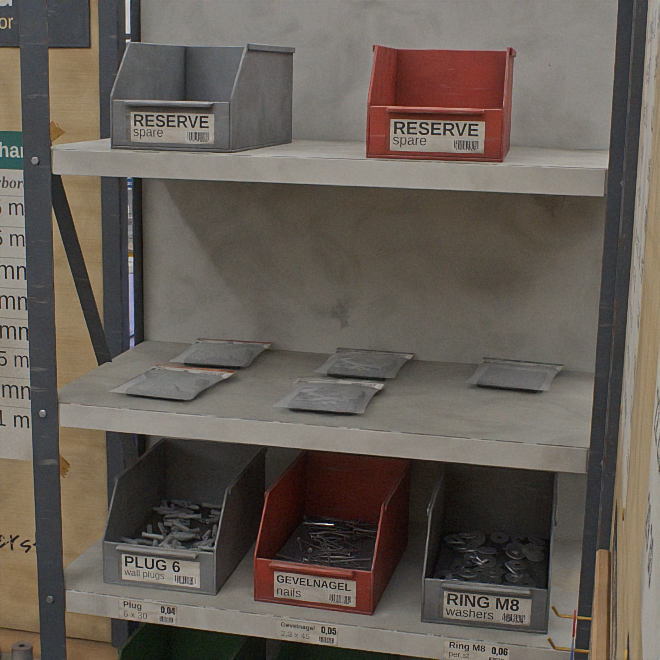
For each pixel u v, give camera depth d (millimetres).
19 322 1785
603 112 1549
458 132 1273
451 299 1645
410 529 1692
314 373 1584
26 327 1784
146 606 1447
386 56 1395
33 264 1389
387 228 1645
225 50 1544
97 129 1696
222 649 1732
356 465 1628
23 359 1796
